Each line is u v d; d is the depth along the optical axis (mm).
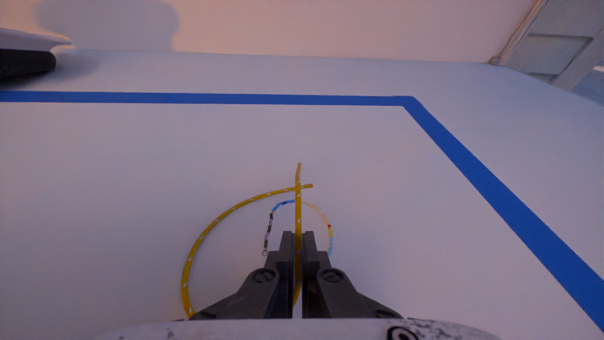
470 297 136
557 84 714
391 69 489
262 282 71
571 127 322
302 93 360
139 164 210
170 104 306
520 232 175
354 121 298
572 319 130
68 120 261
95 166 205
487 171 232
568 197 209
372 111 324
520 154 260
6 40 282
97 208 170
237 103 319
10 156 208
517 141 283
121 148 227
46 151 217
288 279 81
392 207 187
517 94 415
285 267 80
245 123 278
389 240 163
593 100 2450
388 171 223
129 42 475
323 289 66
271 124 280
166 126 263
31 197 174
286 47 510
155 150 227
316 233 164
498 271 150
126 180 194
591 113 367
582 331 125
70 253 143
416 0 461
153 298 126
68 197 176
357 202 189
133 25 452
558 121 335
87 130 248
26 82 334
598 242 172
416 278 143
